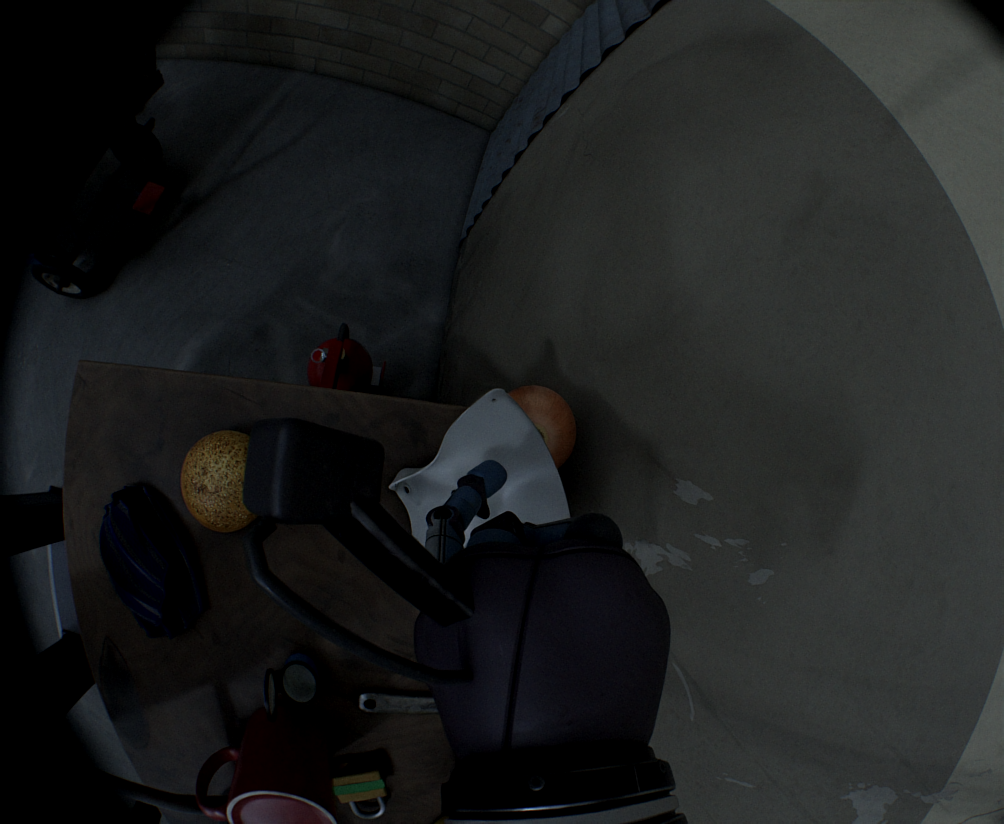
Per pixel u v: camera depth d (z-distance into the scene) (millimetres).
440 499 232
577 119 428
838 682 114
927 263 94
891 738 76
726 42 173
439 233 997
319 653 173
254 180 528
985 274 67
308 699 148
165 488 110
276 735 107
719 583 193
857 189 119
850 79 95
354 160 757
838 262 139
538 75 702
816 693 122
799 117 139
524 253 514
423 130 920
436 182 979
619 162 318
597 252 338
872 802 64
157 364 400
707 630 193
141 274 317
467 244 942
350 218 781
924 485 101
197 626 110
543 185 496
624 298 296
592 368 327
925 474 101
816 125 130
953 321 87
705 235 221
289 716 132
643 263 277
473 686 56
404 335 924
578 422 338
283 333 672
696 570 209
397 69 684
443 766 213
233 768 85
